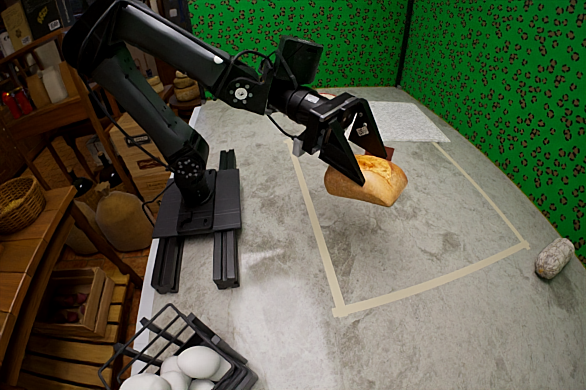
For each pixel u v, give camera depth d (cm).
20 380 56.5
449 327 32.6
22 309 43.0
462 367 27.2
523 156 53.1
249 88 32.9
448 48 73.8
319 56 32.5
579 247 35.8
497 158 63.5
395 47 100.5
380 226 49.8
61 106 99.1
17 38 70.8
